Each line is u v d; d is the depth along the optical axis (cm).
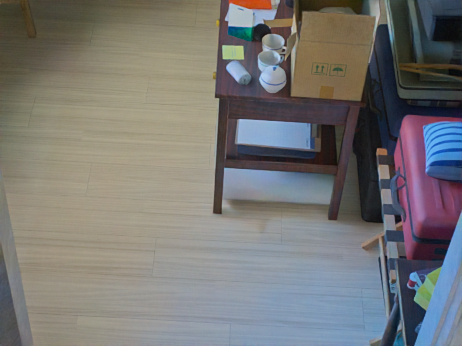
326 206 383.1
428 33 352.0
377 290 354.8
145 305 344.5
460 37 351.0
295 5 306.4
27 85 424.6
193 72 436.9
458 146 288.1
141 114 415.3
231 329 339.2
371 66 391.0
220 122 340.2
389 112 350.9
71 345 331.1
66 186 383.2
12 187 381.3
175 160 396.7
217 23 367.8
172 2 473.6
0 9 462.2
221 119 339.1
